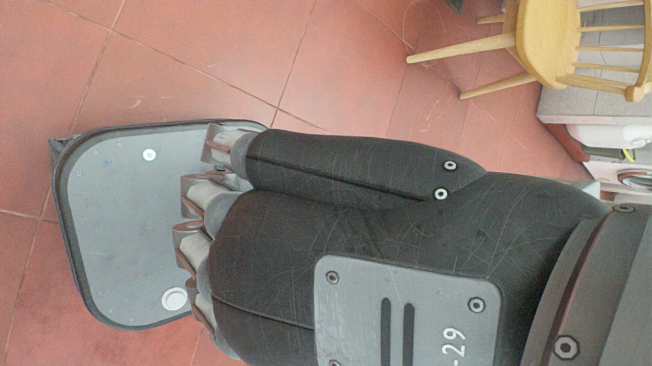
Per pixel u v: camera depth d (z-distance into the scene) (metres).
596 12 1.779
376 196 0.086
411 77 1.387
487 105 1.757
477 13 1.603
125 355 0.887
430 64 1.447
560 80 1.174
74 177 0.563
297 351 0.096
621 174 2.602
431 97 1.479
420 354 0.077
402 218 0.081
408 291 0.076
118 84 0.794
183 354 0.985
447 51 1.247
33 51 0.682
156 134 0.632
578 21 1.276
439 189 0.080
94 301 0.606
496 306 0.068
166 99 0.864
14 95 0.674
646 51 1.122
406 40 1.340
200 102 0.916
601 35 1.737
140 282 0.651
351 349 0.086
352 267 0.082
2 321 0.709
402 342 0.078
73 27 0.719
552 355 0.053
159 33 0.829
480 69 1.676
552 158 2.377
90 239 0.590
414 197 0.082
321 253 0.087
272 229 0.095
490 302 0.069
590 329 0.051
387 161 0.087
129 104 0.816
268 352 0.102
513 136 1.973
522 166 2.097
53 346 0.779
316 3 1.079
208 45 0.905
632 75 1.768
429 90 1.464
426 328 0.075
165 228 0.666
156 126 0.633
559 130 2.221
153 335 0.926
